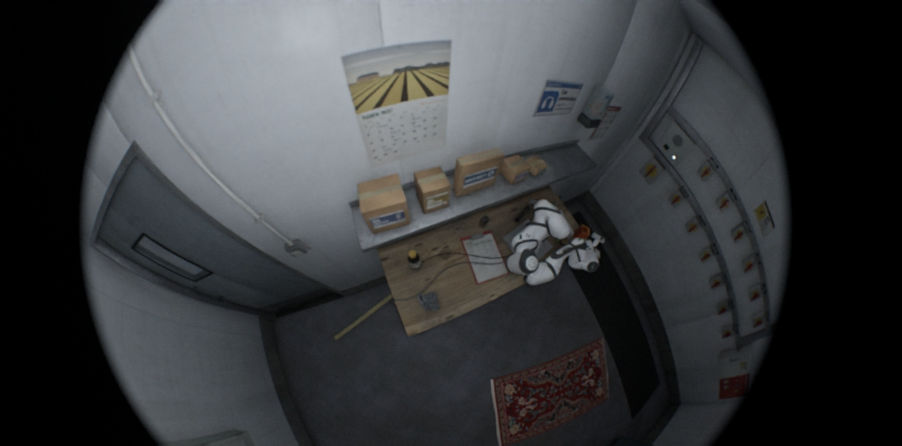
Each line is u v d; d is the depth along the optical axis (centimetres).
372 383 155.0
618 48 50.4
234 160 42.0
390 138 65.3
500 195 91.9
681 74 58.0
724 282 57.7
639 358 146.4
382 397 148.4
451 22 37.4
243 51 21.6
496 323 186.7
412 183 90.6
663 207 138.1
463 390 154.1
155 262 42.1
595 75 65.8
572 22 40.0
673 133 95.8
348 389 149.4
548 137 100.0
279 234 76.0
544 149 108.4
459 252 130.6
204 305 89.1
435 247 132.1
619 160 180.2
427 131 68.9
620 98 86.5
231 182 46.6
